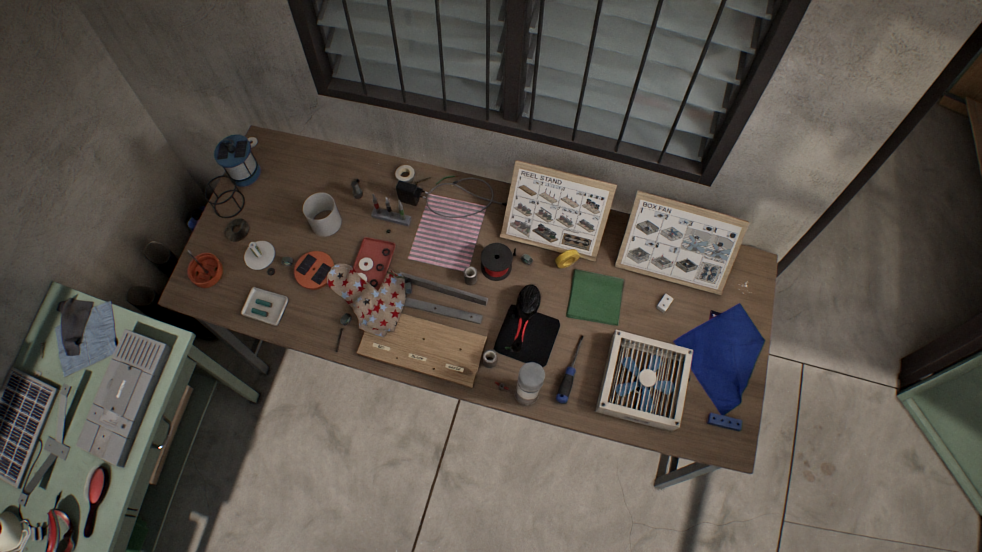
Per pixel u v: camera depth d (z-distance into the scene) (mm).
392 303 1731
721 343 1705
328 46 1643
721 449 1583
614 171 1756
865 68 1133
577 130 1708
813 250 2794
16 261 1681
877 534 2240
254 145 1967
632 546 2255
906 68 1086
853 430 2433
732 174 1604
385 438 2422
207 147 2304
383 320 1693
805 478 2353
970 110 2988
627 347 1697
